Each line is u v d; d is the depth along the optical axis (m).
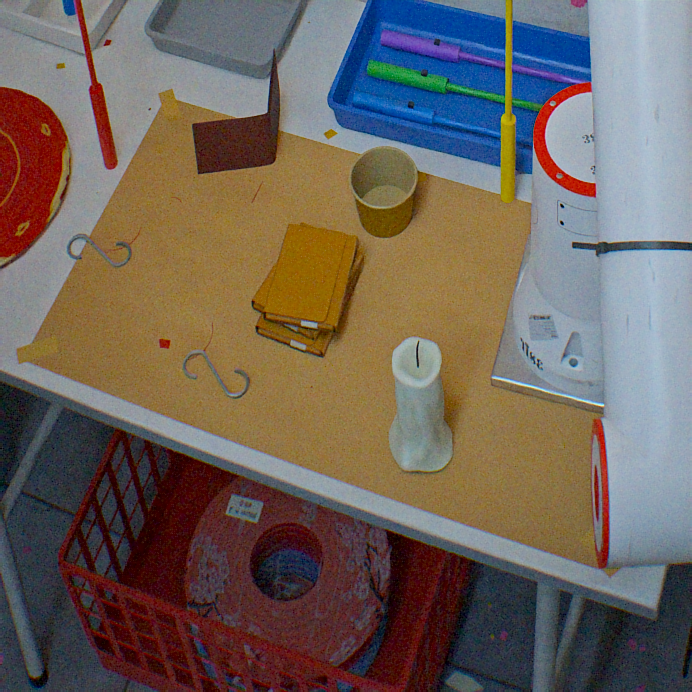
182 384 1.403
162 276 1.491
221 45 1.710
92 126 1.635
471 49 1.688
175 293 1.476
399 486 1.321
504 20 1.668
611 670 1.992
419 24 1.706
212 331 1.443
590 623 2.042
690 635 1.565
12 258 1.513
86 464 2.247
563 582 1.257
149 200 1.559
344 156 1.590
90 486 1.928
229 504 2.052
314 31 1.722
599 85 0.935
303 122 1.627
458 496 1.311
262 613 1.942
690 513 0.863
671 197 0.899
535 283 1.356
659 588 1.241
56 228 1.538
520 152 1.536
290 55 1.697
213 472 2.230
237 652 1.812
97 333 1.446
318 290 1.425
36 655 1.967
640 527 0.864
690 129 0.913
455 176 1.566
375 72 1.652
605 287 0.915
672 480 0.866
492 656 2.016
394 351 1.281
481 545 1.278
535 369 1.378
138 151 1.607
